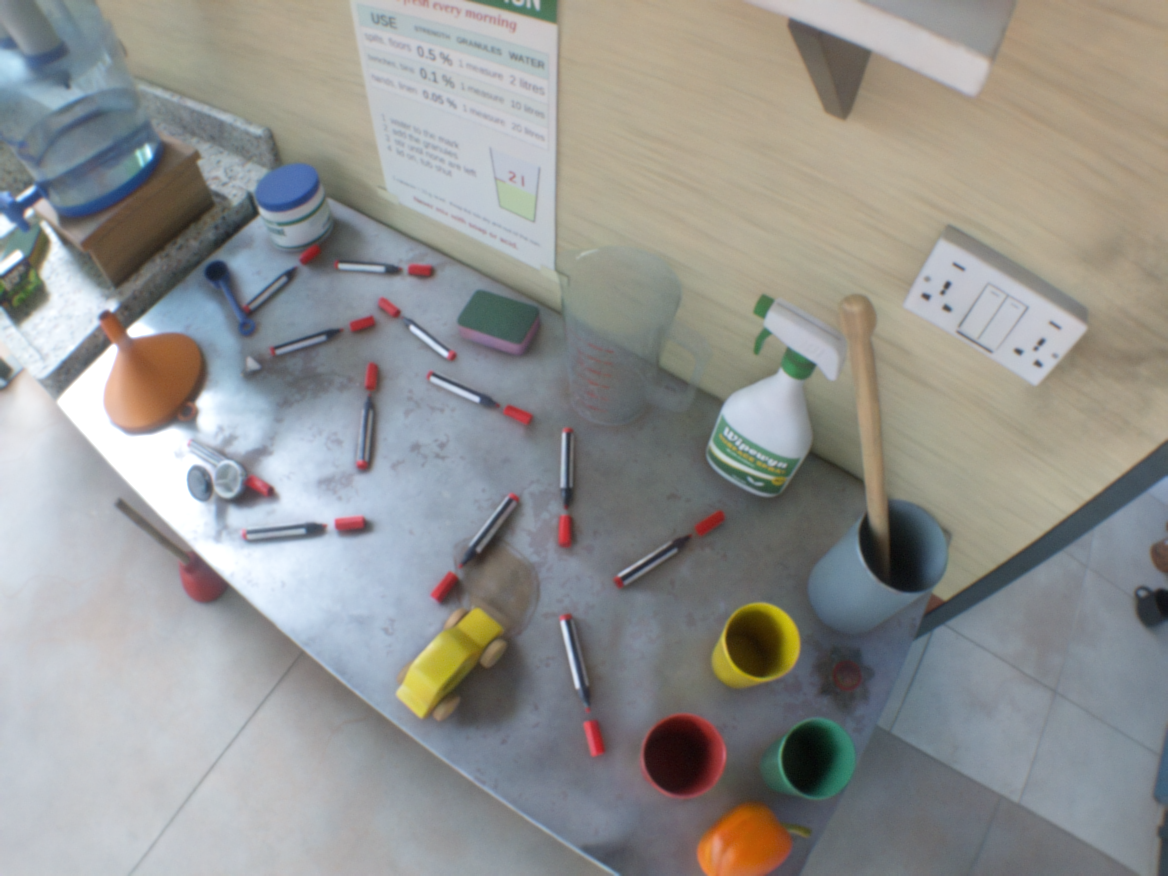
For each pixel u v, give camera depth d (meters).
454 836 1.250
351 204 1.022
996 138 0.420
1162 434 0.492
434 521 0.763
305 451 0.800
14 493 1.563
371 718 1.363
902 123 0.460
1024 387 0.567
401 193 0.916
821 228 0.585
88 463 1.626
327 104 0.851
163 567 1.497
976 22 0.241
